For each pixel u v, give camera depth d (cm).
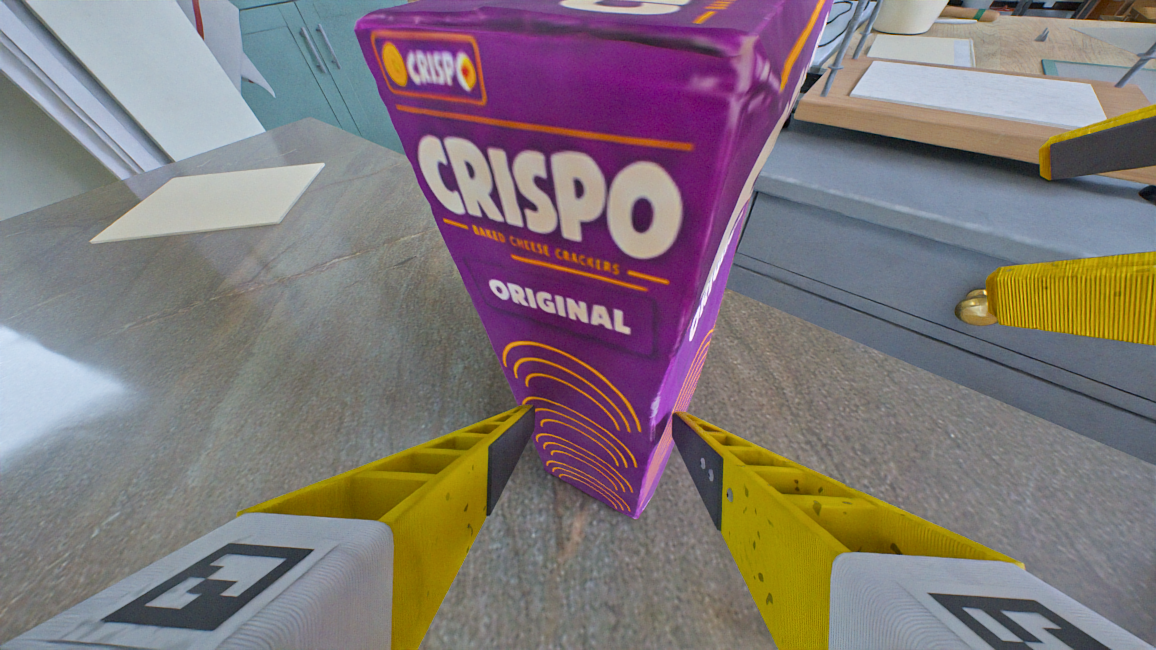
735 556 6.8
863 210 34.6
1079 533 18.1
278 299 32.5
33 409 25.9
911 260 36.4
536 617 16.9
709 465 8.2
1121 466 20.0
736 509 6.8
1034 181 34.5
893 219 33.6
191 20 88.5
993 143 33.5
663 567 17.9
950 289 35.9
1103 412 34.6
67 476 22.4
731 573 17.7
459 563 6.4
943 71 43.3
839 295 43.5
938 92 38.9
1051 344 33.7
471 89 5.2
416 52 5.2
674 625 16.5
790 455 21.3
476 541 19.1
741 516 6.5
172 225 41.2
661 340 7.2
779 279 47.1
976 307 32.9
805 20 6.3
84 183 144.9
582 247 6.4
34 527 20.5
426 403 24.7
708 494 8.2
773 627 5.2
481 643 16.4
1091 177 34.5
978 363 38.6
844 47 36.8
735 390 24.3
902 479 20.1
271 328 30.1
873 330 43.5
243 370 27.3
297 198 44.4
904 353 42.9
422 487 5.3
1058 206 31.6
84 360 28.7
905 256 36.5
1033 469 20.1
